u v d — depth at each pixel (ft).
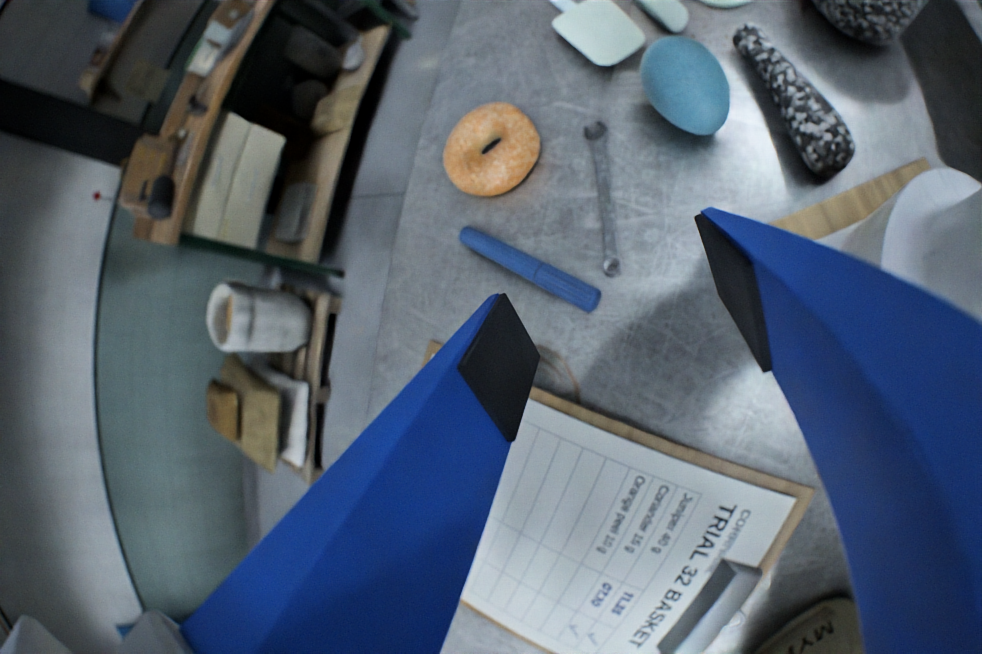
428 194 1.112
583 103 0.897
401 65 6.060
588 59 0.907
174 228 3.215
